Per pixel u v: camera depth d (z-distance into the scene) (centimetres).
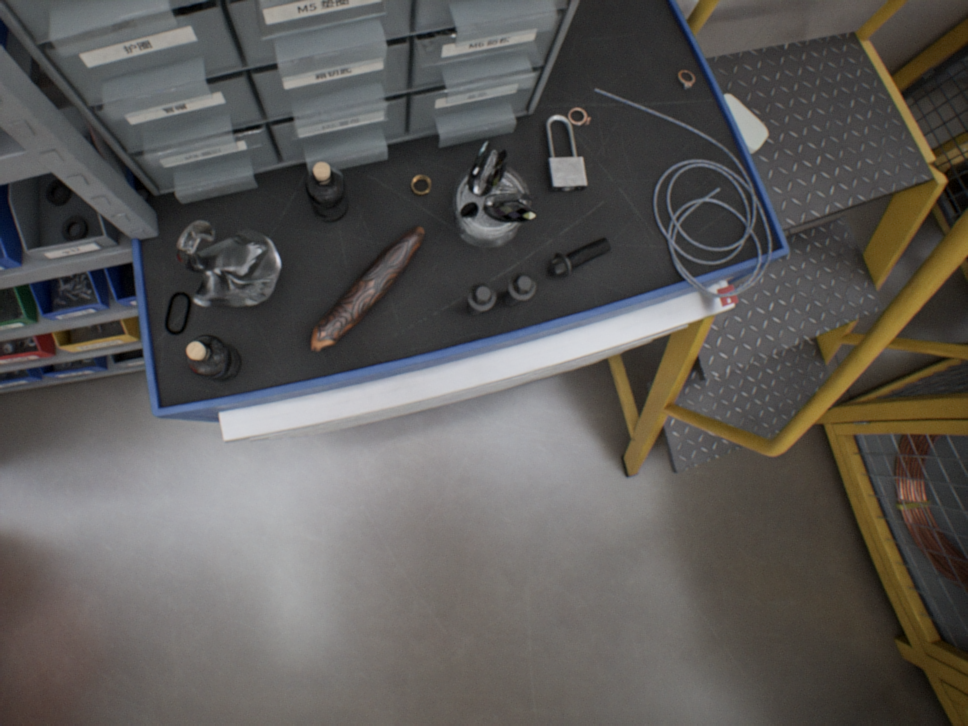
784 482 137.1
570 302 63.9
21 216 65.6
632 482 139.3
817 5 113.6
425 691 120.9
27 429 143.9
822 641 122.0
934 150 160.9
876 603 124.8
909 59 156.2
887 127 93.4
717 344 104.1
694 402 123.4
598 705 118.6
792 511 134.1
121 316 95.0
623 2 78.9
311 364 61.7
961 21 138.6
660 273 64.9
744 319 105.7
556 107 72.8
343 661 123.8
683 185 68.9
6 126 41.2
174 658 123.1
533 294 64.3
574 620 126.7
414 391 67.6
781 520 133.4
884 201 167.0
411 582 131.3
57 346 116.1
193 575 131.3
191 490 139.5
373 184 69.1
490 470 141.6
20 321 89.0
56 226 70.0
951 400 99.4
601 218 67.4
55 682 120.0
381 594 130.2
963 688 107.7
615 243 66.3
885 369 147.2
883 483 126.1
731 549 131.4
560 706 118.8
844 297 106.6
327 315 60.3
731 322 105.6
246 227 67.3
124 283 93.1
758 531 132.7
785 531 132.3
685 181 69.0
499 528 136.1
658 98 73.3
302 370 61.4
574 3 53.0
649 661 122.0
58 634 124.2
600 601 128.2
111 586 129.4
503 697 120.0
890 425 115.1
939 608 115.5
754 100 95.2
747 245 65.9
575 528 135.5
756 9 110.3
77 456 141.8
